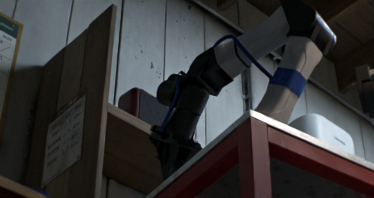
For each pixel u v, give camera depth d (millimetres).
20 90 2144
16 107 2102
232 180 1309
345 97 3559
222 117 2772
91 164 1745
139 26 2690
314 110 3282
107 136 2059
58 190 1818
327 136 2686
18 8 2301
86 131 1839
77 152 1821
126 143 2083
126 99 2145
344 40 3522
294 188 1329
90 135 1813
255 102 2978
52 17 2391
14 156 2012
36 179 1942
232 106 2853
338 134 2751
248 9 3308
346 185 1261
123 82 2480
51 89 2125
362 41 3524
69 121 1933
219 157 1207
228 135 1209
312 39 1475
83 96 1934
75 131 1880
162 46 2727
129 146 2094
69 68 2092
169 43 2767
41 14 2361
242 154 1147
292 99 1459
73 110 1943
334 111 3412
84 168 1763
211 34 2996
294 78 1458
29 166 2012
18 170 1999
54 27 2375
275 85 1471
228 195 1347
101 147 1763
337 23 3436
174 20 2863
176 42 2801
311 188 1329
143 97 2144
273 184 1319
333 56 3609
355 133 3454
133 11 2709
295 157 1198
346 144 2758
